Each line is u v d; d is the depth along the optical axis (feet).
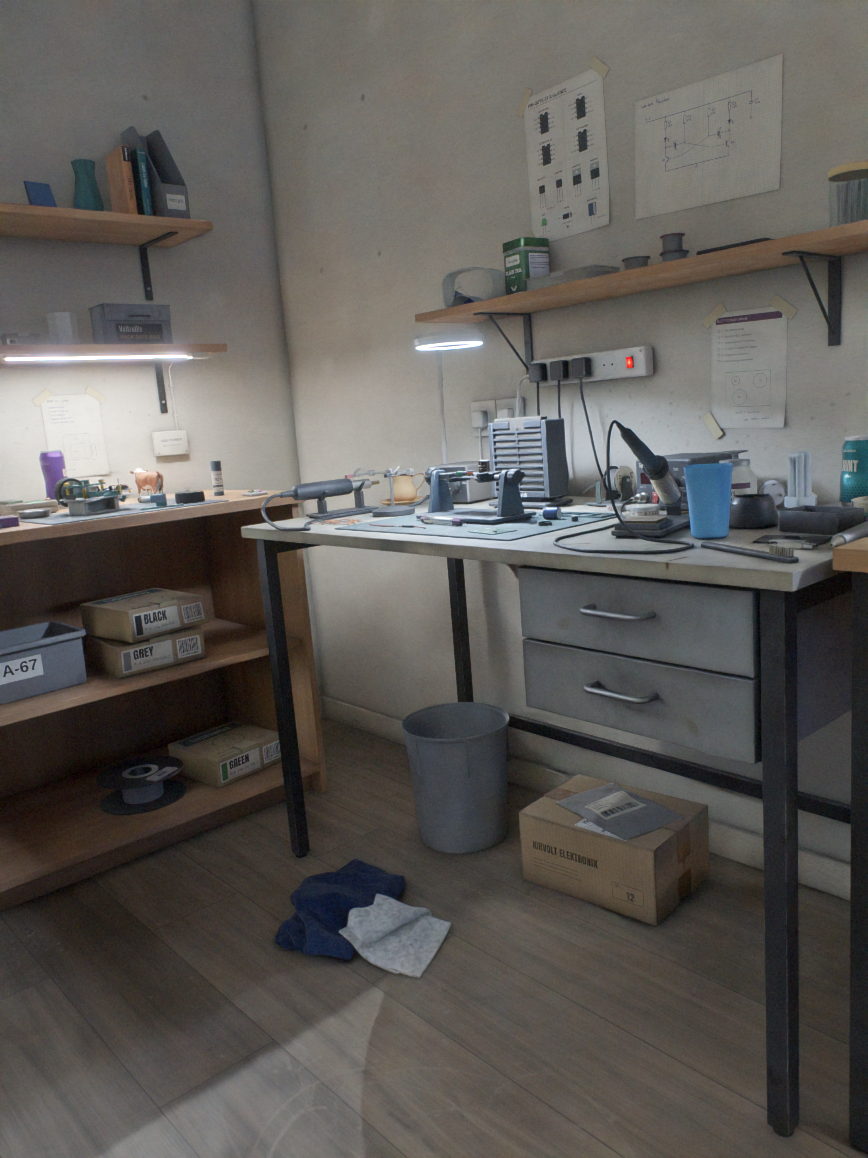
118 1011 4.902
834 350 4.936
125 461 7.920
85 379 7.630
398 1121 3.983
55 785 7.523
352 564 8.730
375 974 5.052
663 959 4.985
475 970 5.018
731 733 3.551
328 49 7.641
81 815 6.876
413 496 6.644
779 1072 3.683
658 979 4.817
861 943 3.470
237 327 8.532
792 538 3.834
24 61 7.108
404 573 8.144
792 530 4.047
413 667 8.294
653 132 5.509
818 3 4.682
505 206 6.497
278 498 6.940
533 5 6.008
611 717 4.001
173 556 8.171
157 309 7.405
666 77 5.389
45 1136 4.055
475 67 6.475
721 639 3.508
